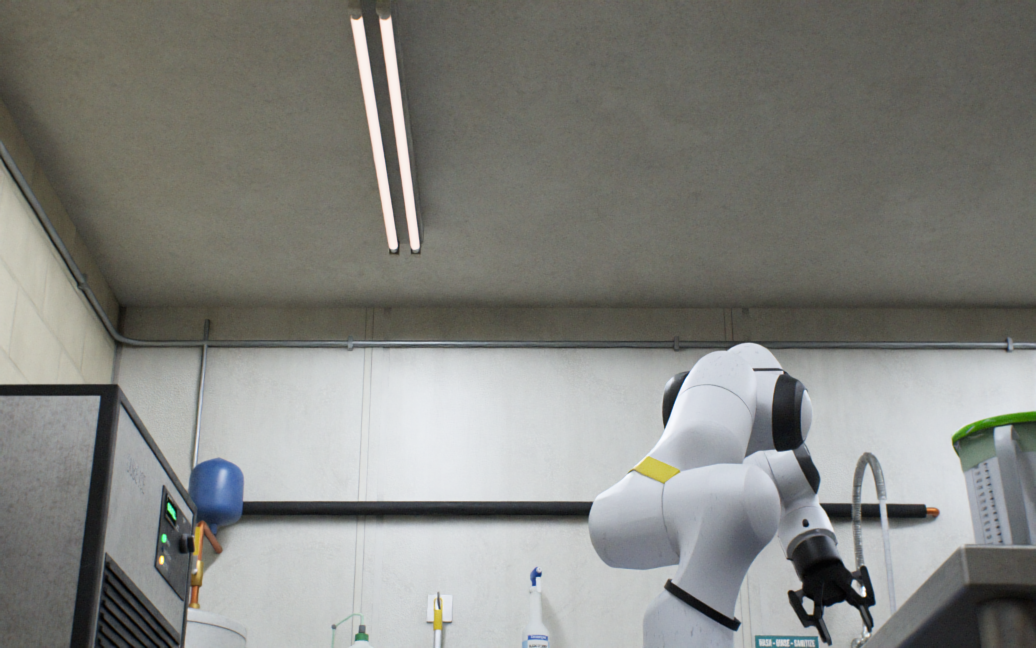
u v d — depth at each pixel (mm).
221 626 4215
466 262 4750
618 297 4981
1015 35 3649
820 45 3679
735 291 4936
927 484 4823
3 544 2722
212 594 4699
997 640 1337
